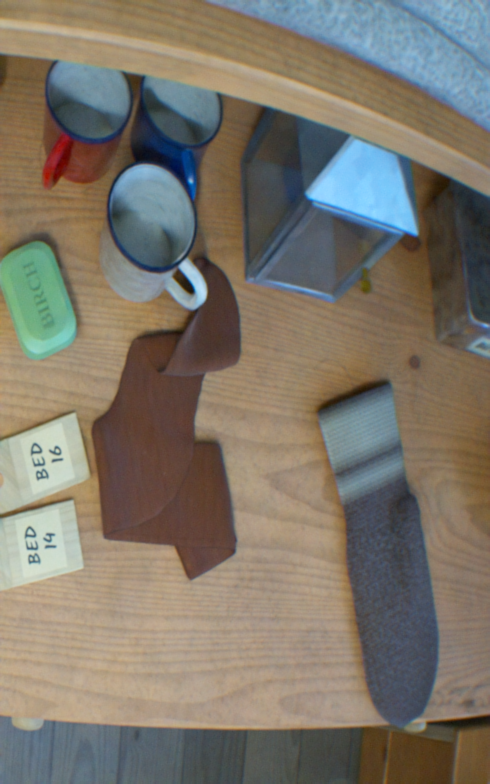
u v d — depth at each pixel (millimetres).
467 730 1014
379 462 668
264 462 679
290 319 695
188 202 624
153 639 658
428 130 269
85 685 653
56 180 676
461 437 688
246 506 674
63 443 669
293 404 686
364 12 240
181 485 666
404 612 649
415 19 238
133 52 272
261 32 270
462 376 696
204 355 671
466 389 695
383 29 242
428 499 679
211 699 653
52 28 268
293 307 697
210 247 701
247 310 695
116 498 657
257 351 691
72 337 668
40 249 670
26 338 662
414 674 643
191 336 675
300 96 273
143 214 698
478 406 693
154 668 655
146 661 656
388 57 250
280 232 594
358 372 692
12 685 651
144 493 666
